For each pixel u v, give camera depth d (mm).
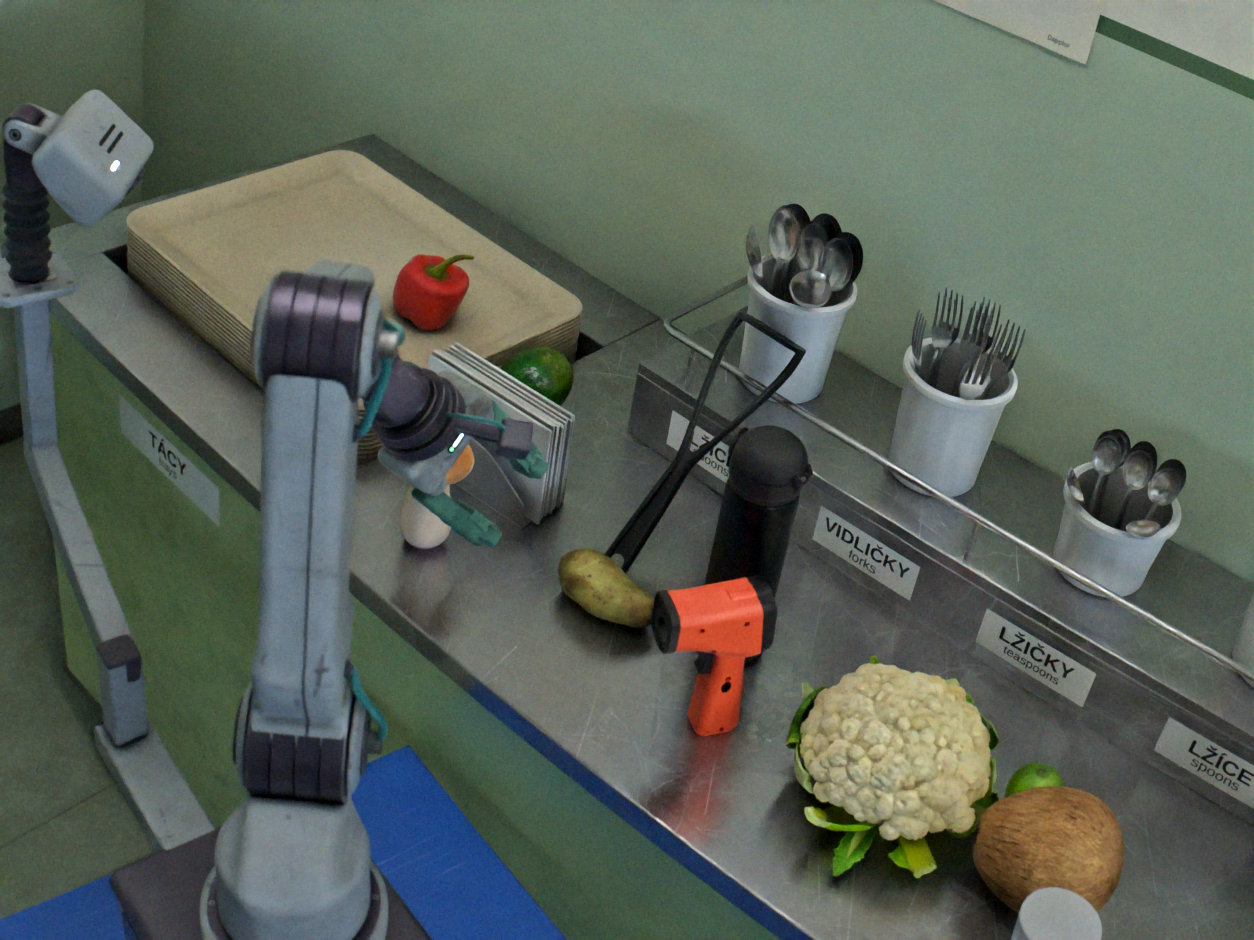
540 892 1255
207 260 1588
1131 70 1375
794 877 1089
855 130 1563
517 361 1515
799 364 1497
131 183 1006
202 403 1422
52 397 1084
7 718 1869
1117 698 1285
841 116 1569
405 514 1298
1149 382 1434
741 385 1531
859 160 1569
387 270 1664
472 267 1715
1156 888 1151
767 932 1087
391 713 1319
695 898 1127
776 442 1217
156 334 1500
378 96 2002
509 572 1325
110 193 979
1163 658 1286
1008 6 1429
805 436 1476
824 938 1042
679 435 1516
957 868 1132
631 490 1476
